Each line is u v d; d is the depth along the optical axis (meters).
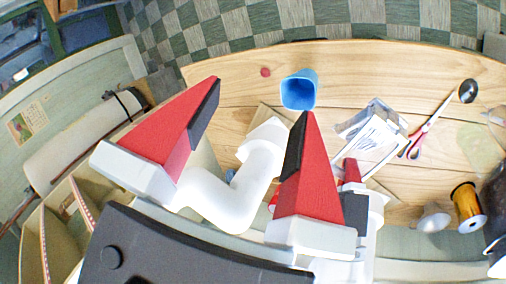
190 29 1.317
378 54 0.258
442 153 0.277
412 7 0.553
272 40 1.118
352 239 0.052
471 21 0.341
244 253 0.051
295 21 0.967
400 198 0.412
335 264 0.200
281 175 0.083
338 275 0.189
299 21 0.956
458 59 0.163
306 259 0.512
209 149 0.755
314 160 0.069
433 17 0.507
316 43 0.306
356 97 0.332
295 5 0.897
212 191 0.309
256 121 0.490
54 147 0.831
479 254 0.218
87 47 1.298
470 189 0.238
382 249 0.456
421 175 0.338
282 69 0.375
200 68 0.472
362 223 0.218
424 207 0.373
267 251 0.053
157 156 0.056
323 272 0.206
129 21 1.512
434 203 0.344
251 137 0.461
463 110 0.201
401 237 0.457
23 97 0.712
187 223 0.052
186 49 1.471
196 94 0.073
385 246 0.460
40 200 0.908
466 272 0.209
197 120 0.070
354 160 0.277
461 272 0.223
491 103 0.144
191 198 0.302
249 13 1.052
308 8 0.876
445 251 0.324
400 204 0.423
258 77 0.414
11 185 0.635
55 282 0.247
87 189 0.894
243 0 1.002
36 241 0.476
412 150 0.313
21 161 0.749
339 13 0.811
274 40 1.112
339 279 0.186
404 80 0.256
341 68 0.312
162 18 1.341
